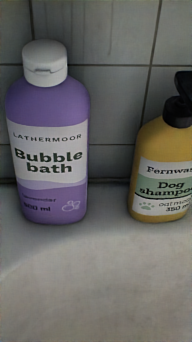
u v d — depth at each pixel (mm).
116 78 416
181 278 536
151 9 362
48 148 387
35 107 356
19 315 496
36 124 366
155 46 389
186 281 540
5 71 406
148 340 621
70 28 373
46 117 360
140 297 560
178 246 498
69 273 503
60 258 482
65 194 441
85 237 483
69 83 361
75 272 506
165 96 435
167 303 572
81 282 522
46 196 442
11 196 511
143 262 512
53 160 400
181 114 380
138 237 490
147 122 419
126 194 518
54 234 480
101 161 508
